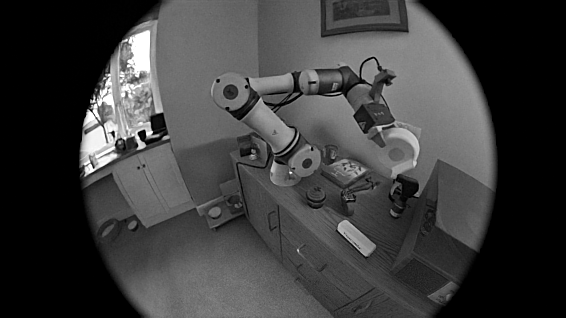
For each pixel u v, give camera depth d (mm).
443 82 276
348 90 312
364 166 609
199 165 1093
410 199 445
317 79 286
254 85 343
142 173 862
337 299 393
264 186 535
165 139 912
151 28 651
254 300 676
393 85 433
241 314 587
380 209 419
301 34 646
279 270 866
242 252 974
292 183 536
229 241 1048
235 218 1262
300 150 350
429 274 148
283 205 454
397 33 320
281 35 754
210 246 988
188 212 1276
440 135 351
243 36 866
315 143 878
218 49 811
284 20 679
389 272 230
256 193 648
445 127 327
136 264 660
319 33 567
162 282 633
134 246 794
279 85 366
